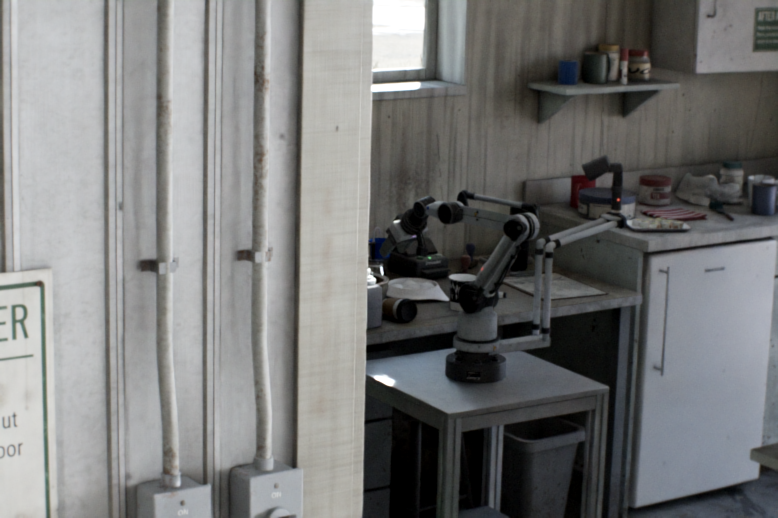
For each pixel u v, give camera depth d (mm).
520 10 5868
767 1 6148
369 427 5073
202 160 2039
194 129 2026
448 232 5883
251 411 2140
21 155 1918
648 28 6181
